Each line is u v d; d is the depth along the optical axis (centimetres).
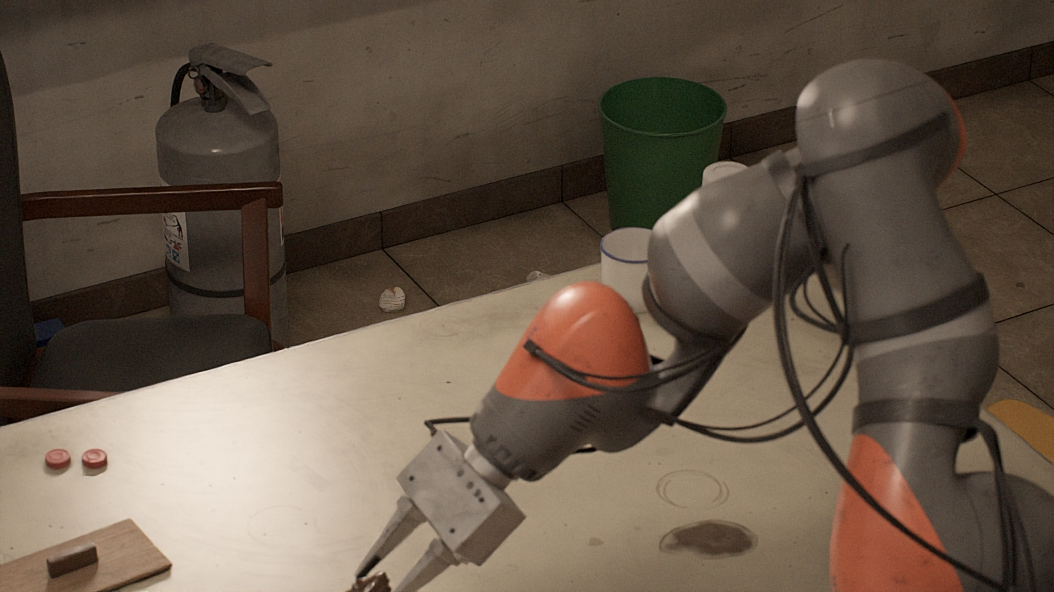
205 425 302.1
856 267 227.1
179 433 300.5
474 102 480.9
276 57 454.5
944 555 215.1
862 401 228.3
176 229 404.3
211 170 395.4
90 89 438.8
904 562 219.0
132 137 447.6
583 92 492.5
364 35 461.5
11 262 367.0
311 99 462.5
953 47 535.5
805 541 281.7
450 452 252.8
